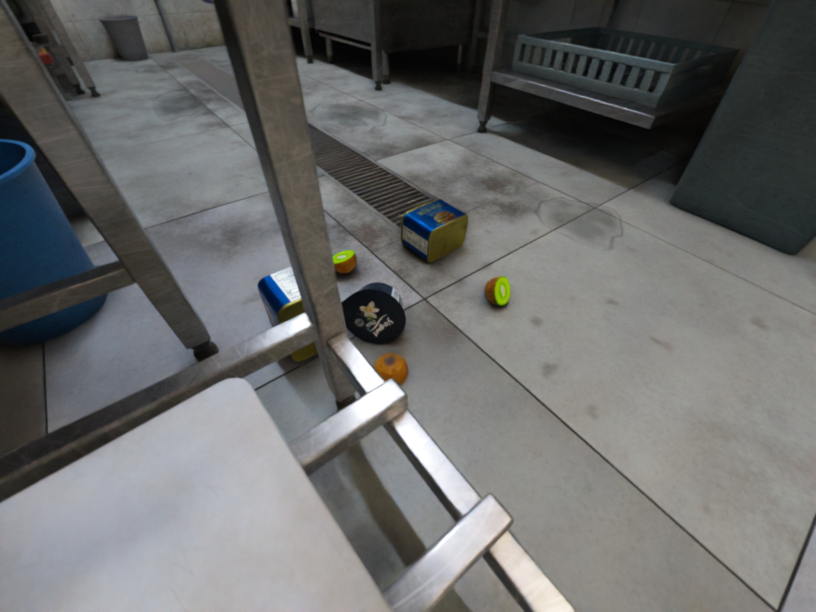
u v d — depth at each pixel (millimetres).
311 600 186
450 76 1903
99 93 1573
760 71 690
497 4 1023
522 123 1380
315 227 276
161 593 186
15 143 517
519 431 484
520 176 1043
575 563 378
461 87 1745
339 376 425
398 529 398
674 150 1223
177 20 2246
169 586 188
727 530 401
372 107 1487
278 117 212
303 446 263
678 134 1342
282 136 220
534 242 803
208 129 1278
